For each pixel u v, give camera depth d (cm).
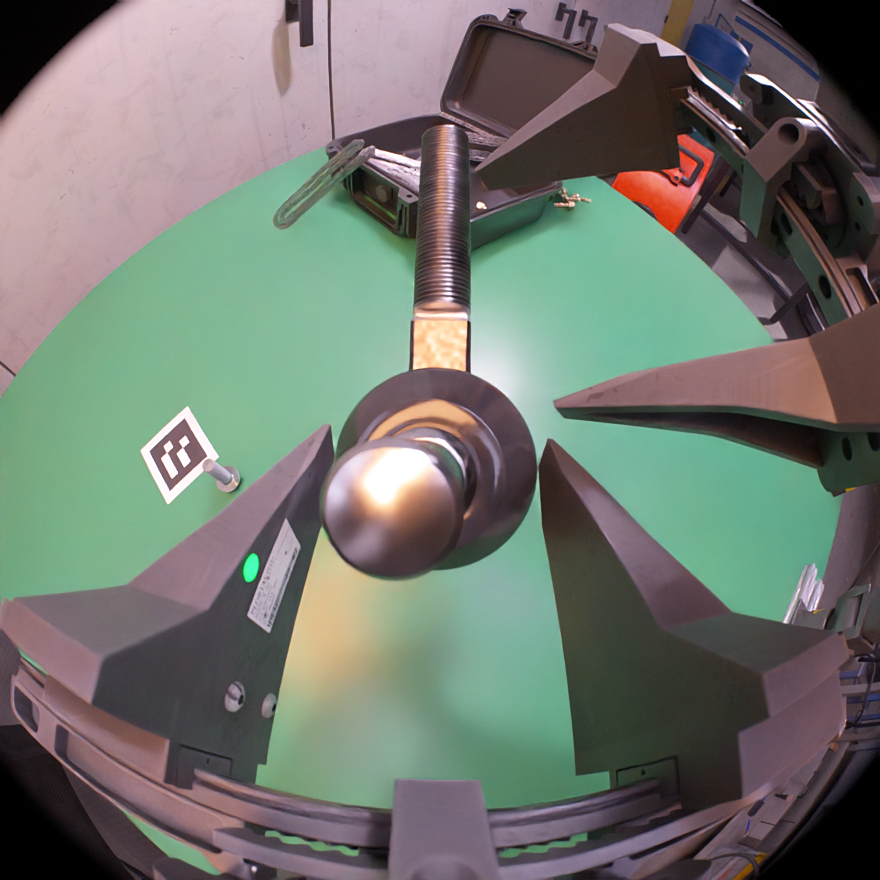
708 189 136.1
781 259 191.9
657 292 45.2
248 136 48.0
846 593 20.4
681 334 43.0
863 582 105.9
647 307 43.8
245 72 35.1
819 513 36.4
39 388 32.7
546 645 29.6
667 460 36.5
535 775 24.9
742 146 5.8
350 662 27.9
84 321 36.7
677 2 42.1
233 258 41.1
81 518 28.6
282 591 7.0
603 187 53.8
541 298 42.0
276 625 6.9
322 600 29.5
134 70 19.2
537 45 30.7
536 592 31.2
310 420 34.7
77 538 27.8
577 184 52.9
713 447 37.7
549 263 44.3
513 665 28.8
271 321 38.1
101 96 18.5
